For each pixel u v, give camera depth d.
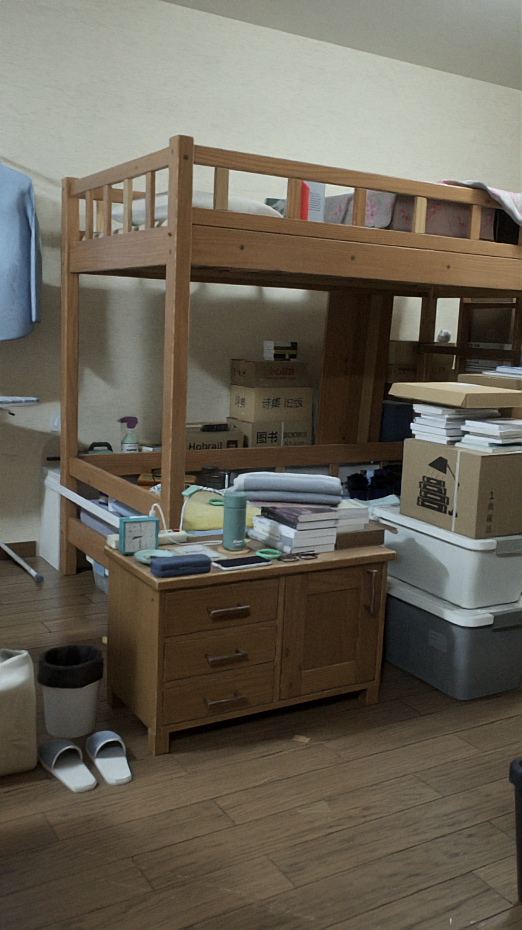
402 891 1.825
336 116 4.694
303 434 4.586
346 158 4.771
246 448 4.338
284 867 1.887
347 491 4.387
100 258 3.393
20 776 2.211
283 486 2.610
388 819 2.088
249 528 3.205
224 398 4.624
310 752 2.398
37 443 4.142
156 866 1.871
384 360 4.827
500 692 2.857
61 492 3.843
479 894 1.827
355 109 4.749
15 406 3.748
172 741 2.426
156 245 2.937
